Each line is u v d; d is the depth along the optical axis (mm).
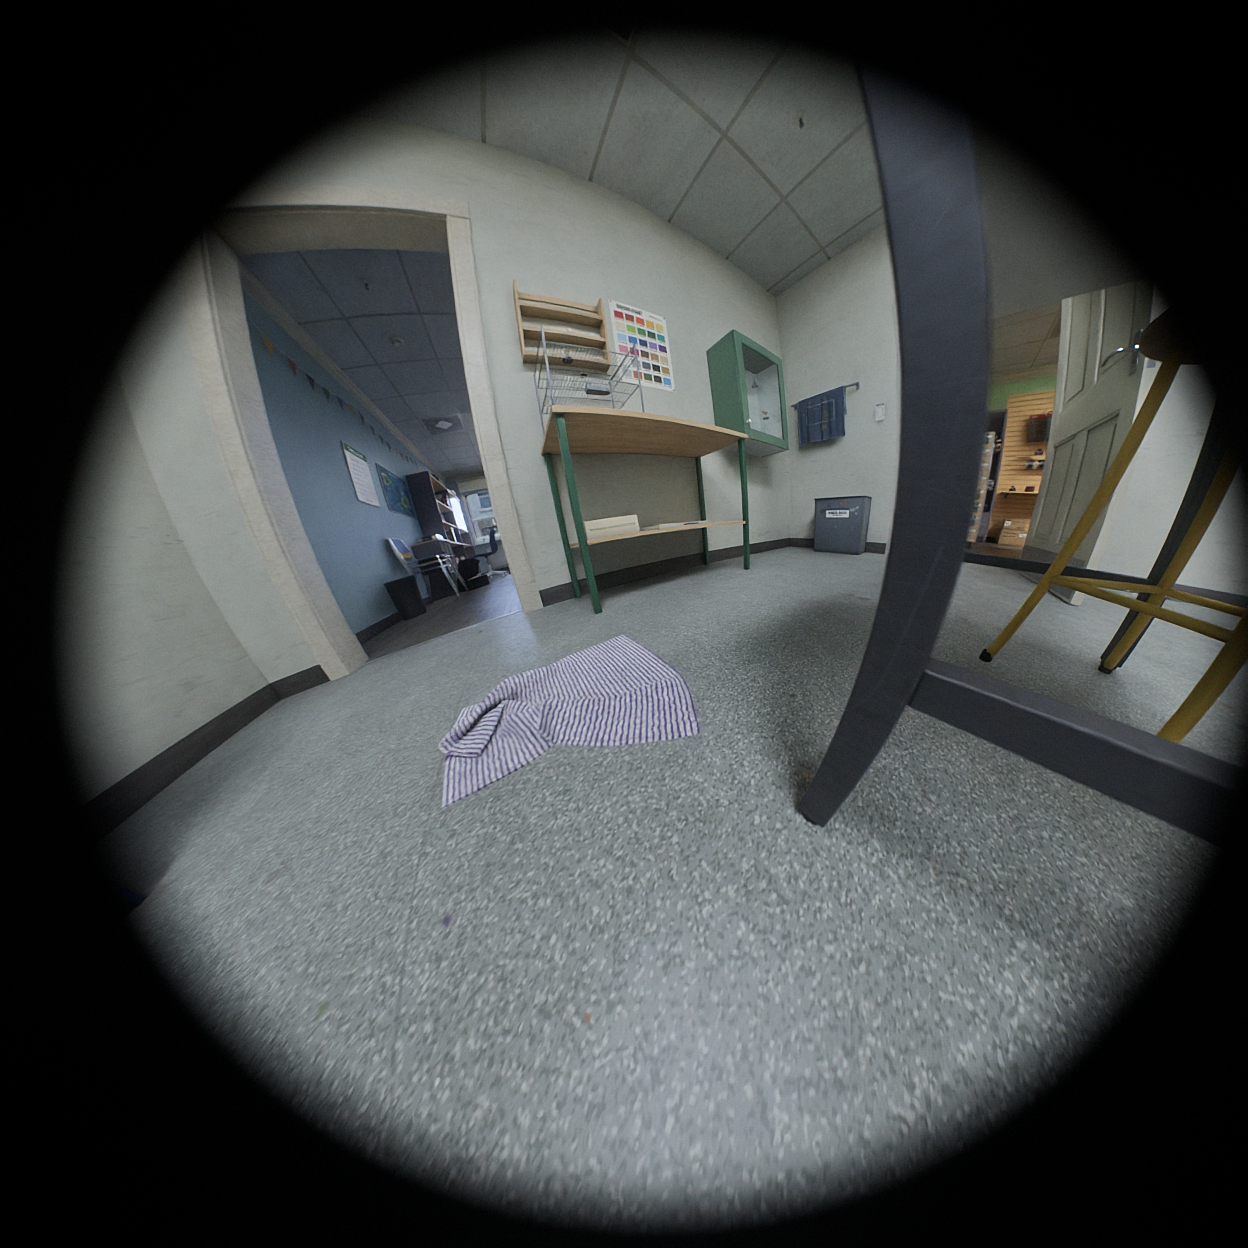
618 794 277
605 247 662
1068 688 197
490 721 394
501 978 100
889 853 151
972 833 130
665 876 183
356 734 387
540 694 498
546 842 220
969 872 105
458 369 1625
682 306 1007
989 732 72
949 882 107
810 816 200
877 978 76
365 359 1010
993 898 80
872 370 1108
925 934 86
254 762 259
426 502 2699
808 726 328
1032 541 695
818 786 183
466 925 132
